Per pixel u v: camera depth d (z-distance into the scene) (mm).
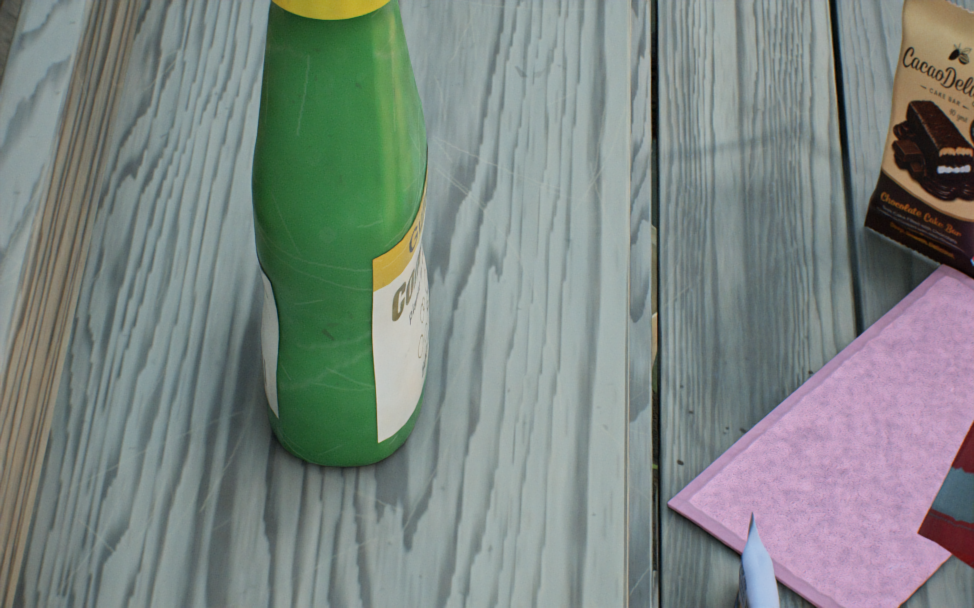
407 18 953
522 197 886
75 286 720
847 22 1599
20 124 689
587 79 930
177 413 815
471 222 877
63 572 770
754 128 1529
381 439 789
